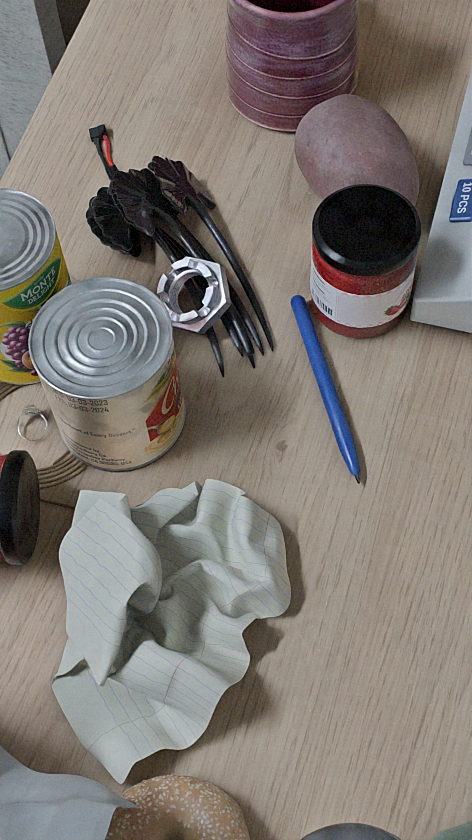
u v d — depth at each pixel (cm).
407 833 56.2
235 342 70.9
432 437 67.3
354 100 73.1
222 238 74.0
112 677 58.2
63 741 59.3
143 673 57.3
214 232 74.1
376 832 38.2
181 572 61.1
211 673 56.6
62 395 60.0
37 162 79.7
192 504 65.4
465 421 67.7
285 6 81.1
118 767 57.1
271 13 71.1
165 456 67.5
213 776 58.0
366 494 65.6
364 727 58.9
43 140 80.7
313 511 65.2
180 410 66.8
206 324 70.3
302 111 77.9
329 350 70.7
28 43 133.7
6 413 69.5
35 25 130.4
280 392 69.3
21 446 68.3
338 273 65.8
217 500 63.1
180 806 55.1
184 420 68.3
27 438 68.5
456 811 56.6
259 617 61.5
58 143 80.5
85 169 79.1
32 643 62.1
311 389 69.3
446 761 57.9
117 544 59.2
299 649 61.2
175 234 72.9
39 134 81.0
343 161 71.5
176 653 57.1
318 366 69.0
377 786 57.4
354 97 73.5
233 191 77.5
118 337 61.4
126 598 56.6
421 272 69.6
